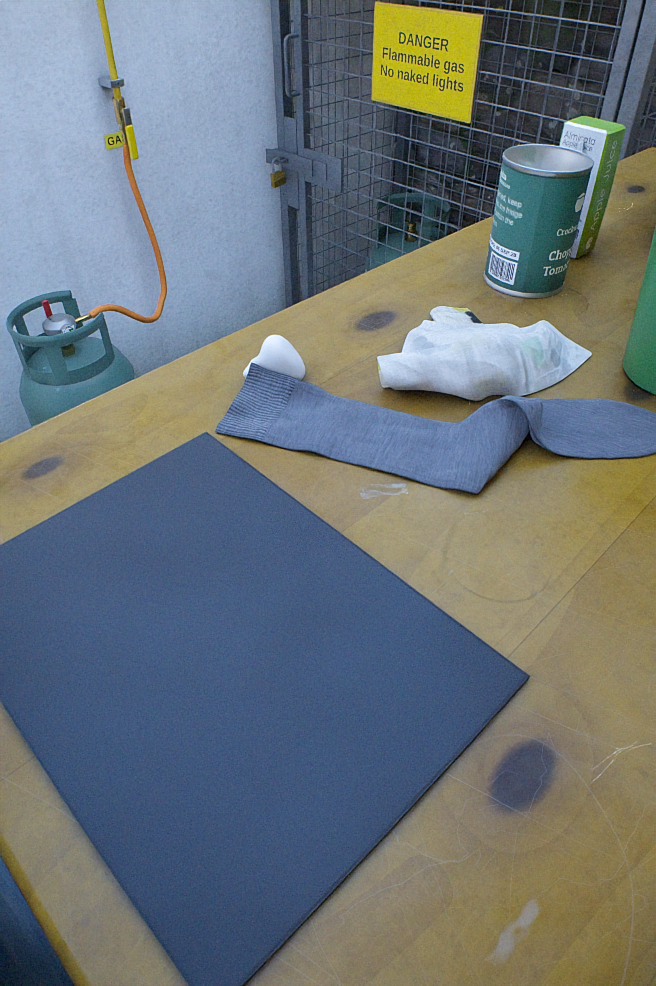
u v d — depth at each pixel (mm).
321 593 333
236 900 232
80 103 1278
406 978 217
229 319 1868
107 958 221
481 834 251
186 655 307
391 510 381
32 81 1194
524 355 454
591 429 432
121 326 1624
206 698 291
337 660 305
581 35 1419
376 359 498
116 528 367
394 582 338
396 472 401
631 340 464
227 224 1692
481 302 564
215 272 1746
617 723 284
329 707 288
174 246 1613
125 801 258
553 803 260
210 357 502
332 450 416
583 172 499
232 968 216
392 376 447
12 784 265
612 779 266
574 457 415
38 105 1225
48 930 227
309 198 1645
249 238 1768
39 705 288
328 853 244
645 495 389
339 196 1924
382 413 445
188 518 372
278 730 280
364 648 310
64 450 422
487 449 397
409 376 444
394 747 274
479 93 1671
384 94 1310
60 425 441
